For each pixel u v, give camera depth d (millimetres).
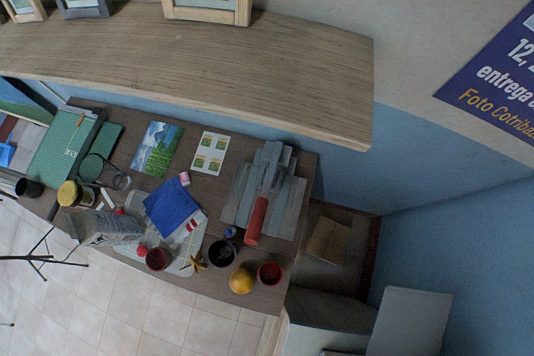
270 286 526
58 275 1184
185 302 1206
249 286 523
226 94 234
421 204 891
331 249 1178
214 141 715
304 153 715
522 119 280
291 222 591
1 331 962
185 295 1221
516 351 292
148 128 725
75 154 653
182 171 686
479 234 553
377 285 1077
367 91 244
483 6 170
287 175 635
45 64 253
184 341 1122
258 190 617
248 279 527
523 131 302
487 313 422
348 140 222
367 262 1282
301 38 270
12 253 1189
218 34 268
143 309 1171
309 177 688
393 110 416
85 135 678
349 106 235
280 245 618
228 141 717
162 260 582
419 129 441
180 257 592
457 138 414
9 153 1421
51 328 1046
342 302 1040
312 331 553
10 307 1044
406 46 272
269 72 246
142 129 725
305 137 640
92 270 1224
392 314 449
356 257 1334
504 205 483
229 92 235
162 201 630
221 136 722
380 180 779
